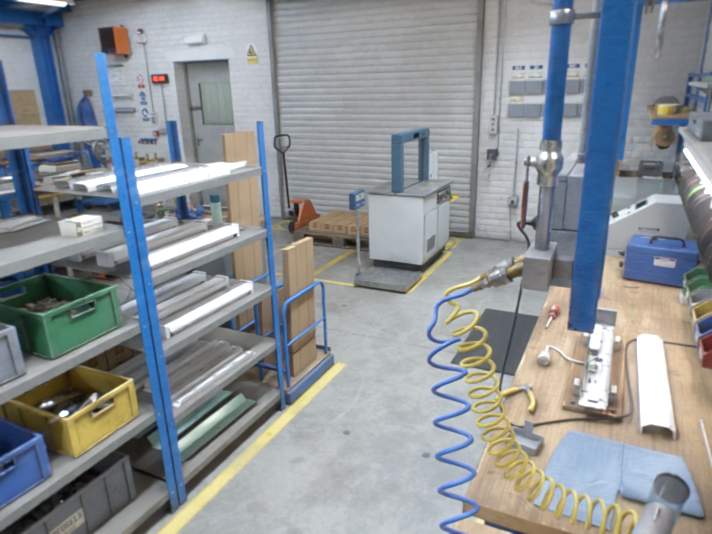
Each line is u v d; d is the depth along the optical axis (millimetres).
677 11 4975
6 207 4739
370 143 6667
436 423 858
